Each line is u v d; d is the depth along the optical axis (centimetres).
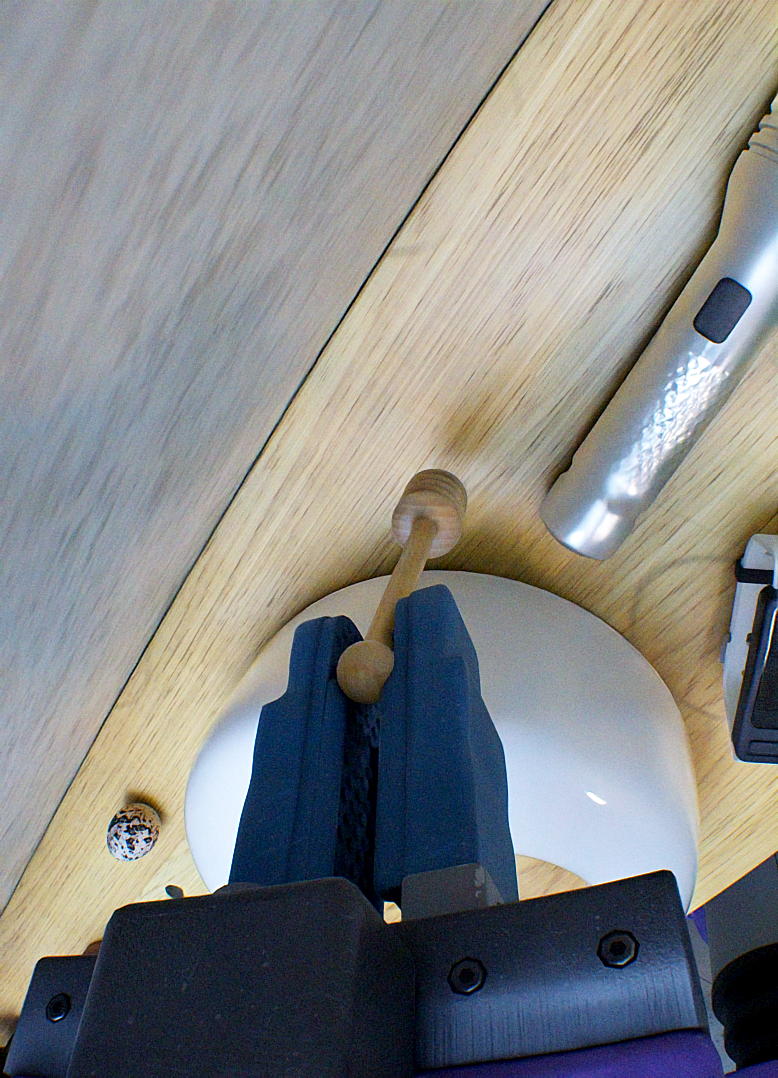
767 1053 61.6
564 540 24.8
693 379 21.5
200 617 33.1
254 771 13.7
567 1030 7.4
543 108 22.5
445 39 15.5
